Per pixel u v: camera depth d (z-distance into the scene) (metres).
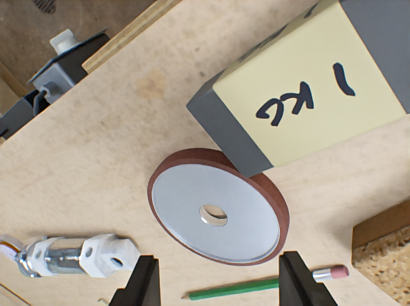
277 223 0.208
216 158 0.201
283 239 0.215
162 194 0.238
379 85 0.124
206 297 0.306
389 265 0.170
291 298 0.113
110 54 0.313
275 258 0.248
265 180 0.201
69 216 0.329
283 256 0.130
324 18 0.117
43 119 0.255
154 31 0.176
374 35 0.115
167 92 0.196
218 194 0.216
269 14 0.150
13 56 1.784
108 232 0.319
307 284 0.107
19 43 1.712
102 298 0.420
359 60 0.121
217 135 0.167
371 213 0.192
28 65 1.781
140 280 0.113
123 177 0.260
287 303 0.120
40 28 1.602
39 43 1.661
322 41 0.122
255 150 0.163
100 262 0.294
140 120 0.217
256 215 0.214
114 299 0.117
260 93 0.144
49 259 0.325
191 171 0.213
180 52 0.177
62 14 1.507
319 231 0.216
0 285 0.550
